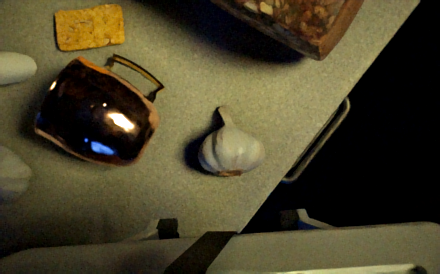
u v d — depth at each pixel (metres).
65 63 0.483
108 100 0.395
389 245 0.178
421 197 1.134
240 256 0.179
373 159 1.311
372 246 0.179
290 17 0.327
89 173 0.483
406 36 1.287
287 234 0.195
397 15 0.433
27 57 0.472
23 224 0.496
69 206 0.487
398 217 1.106
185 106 0.465
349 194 1.323
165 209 0.472
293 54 0.448
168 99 0.468
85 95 0.390
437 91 1.280
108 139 0.396
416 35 1.283
